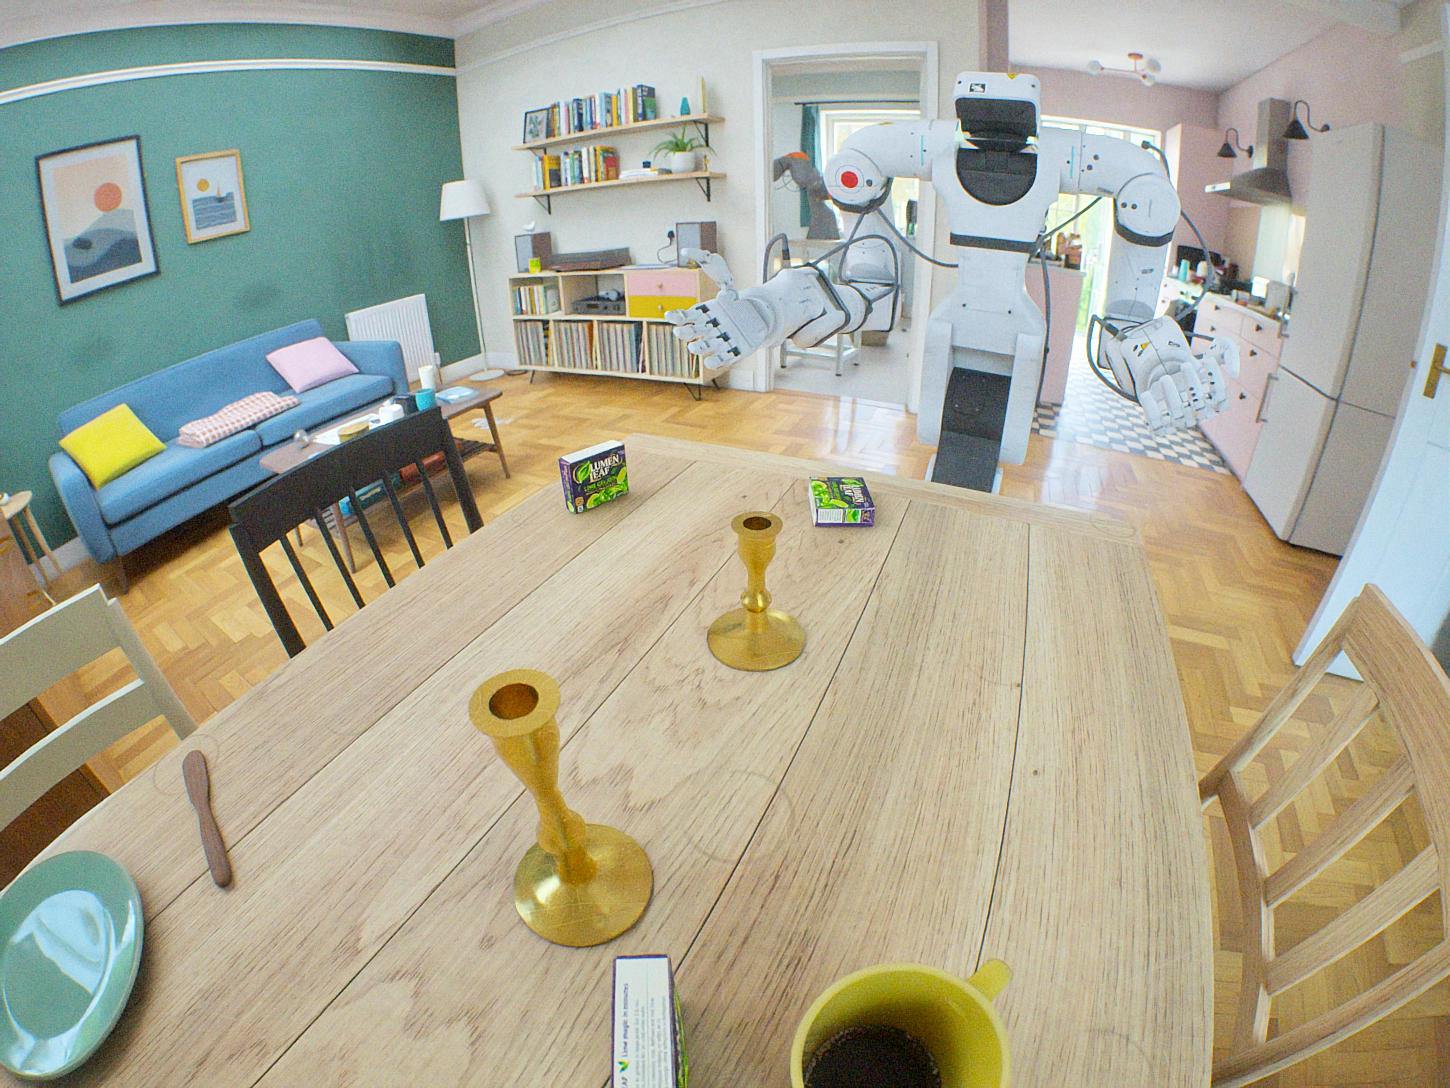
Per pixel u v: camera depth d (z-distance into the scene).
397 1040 0.228
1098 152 0.631
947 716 0.442
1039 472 2.606
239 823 0.338
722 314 0.648
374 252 3.468
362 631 0.550
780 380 3.951
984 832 0.346
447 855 0.341
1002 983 0.192
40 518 1.873
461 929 0.295
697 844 0.356
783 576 0.623
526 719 0.237
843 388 3.773
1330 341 1.568
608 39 2.986
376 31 2.819
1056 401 3.555
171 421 2.352
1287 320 2.058
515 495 2.532
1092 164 0.643
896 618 0.554
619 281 3.814
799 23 2.533
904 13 2.290
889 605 0.573
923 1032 0.209
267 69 2.315
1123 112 4.132
